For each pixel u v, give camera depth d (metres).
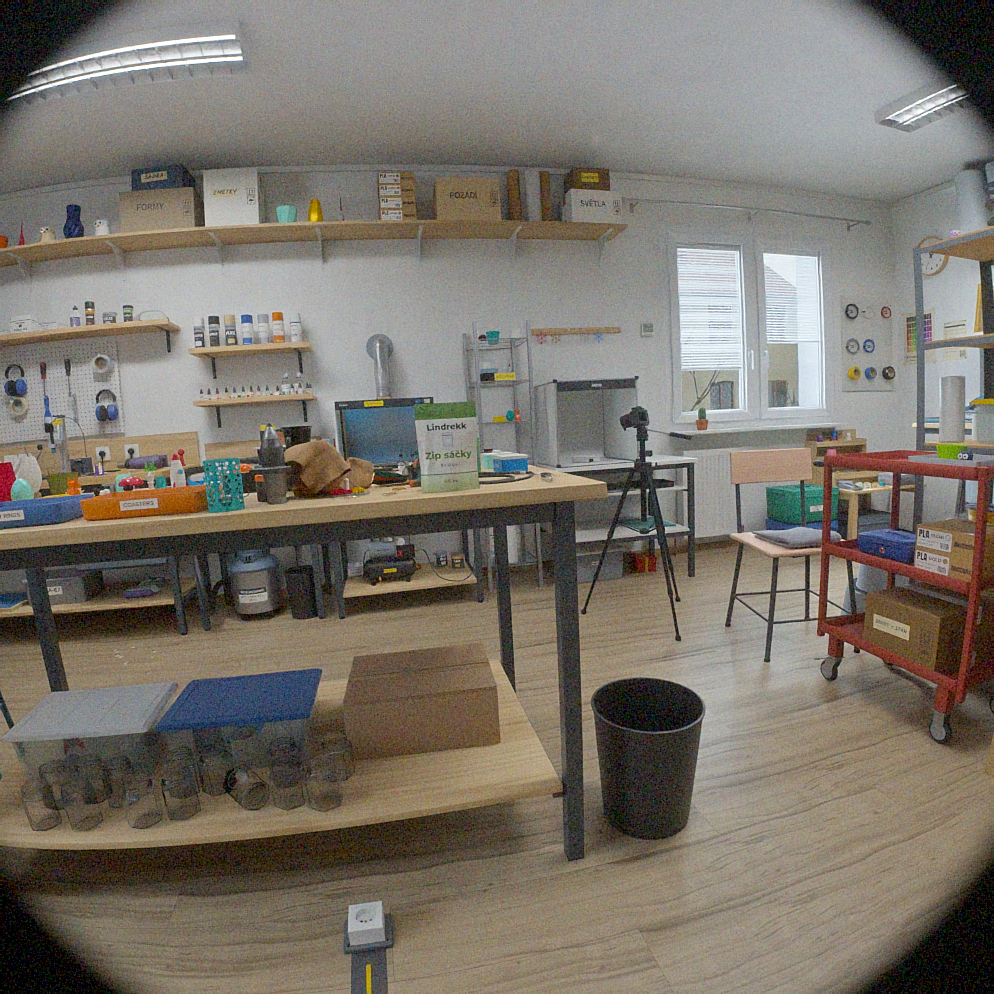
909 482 3.669
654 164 3.413
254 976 0.913
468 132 2.924
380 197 3.028
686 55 2.246
